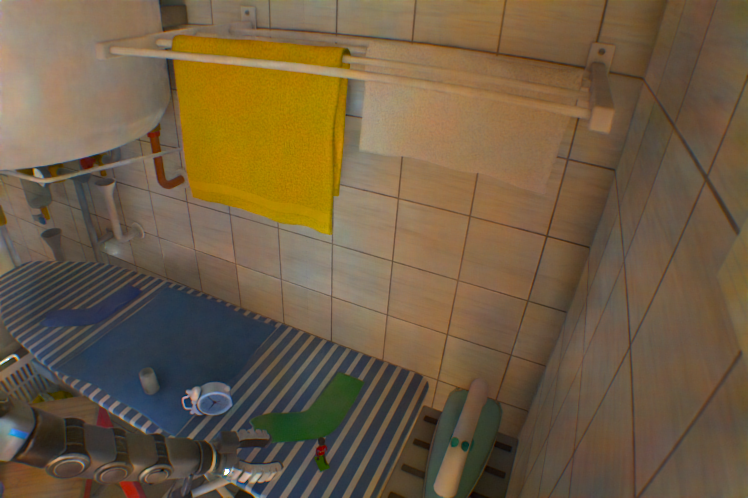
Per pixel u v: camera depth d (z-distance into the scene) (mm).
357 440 808
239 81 637
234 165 720
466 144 634
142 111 800
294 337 1027
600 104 387
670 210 347
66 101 675
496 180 822
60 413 848
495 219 860
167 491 1562
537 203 809
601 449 351
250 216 1132
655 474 231
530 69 554
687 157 332
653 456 242
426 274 989
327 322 1194
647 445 256
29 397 1798
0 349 1964
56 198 1507
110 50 607
